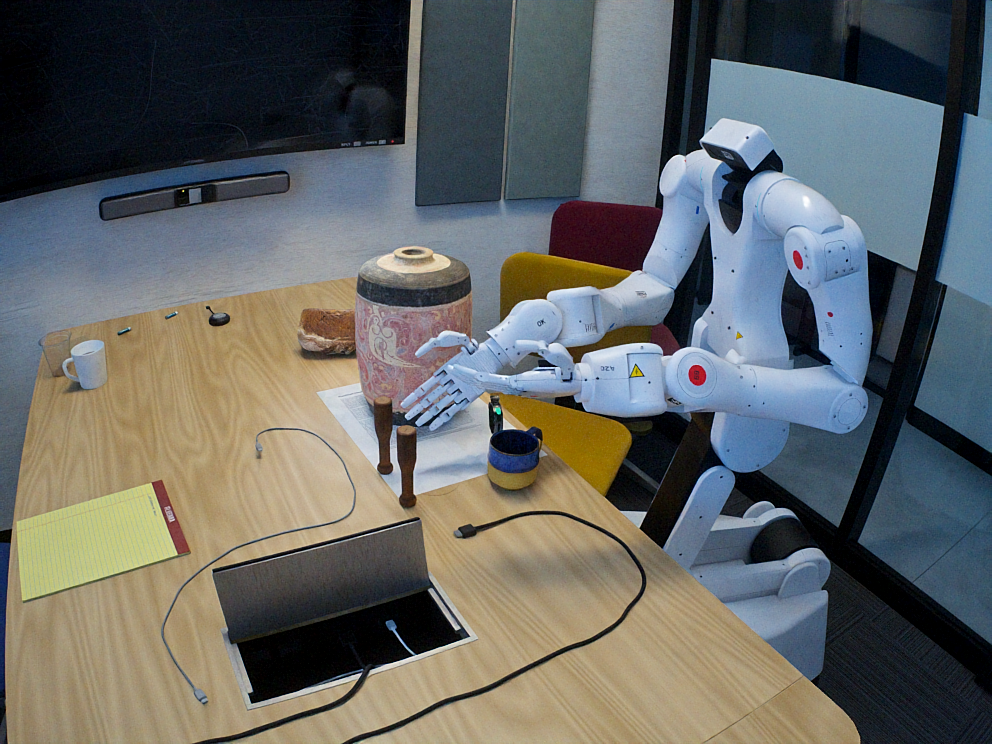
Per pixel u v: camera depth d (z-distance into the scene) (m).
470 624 0.894
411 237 2.155
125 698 0.705
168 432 1.258
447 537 1.054
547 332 1.145
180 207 1.683
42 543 0.919
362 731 0.723
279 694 0.905
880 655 1.730
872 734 1.473
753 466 1.277
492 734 0.735
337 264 2.070
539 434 1.216
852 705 1.573
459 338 1.145
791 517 1.597
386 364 1.254
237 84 1.581
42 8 1.188
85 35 1.294
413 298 1.193
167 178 1.679
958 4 1.263
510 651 0.855
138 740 0.654
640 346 0.939
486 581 0.971
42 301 1.621
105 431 1.241
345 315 1.571
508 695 0.789
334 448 1.253
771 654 0.850
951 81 1.380
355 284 2.051
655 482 2.410
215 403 1.371
